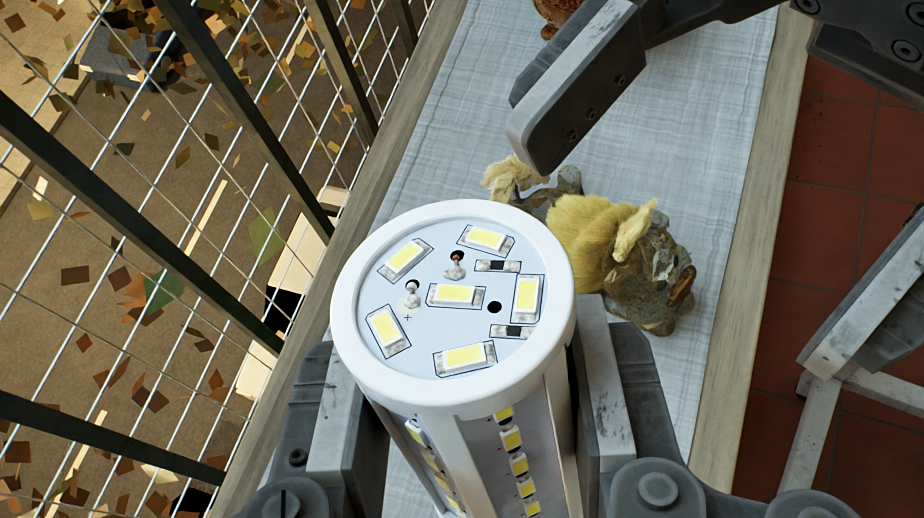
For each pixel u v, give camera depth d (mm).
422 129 521
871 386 969
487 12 559
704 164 479
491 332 98
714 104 498
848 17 152
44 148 322
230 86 439
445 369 95
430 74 543
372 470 114
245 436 441
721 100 499
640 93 510
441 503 153
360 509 106
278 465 107
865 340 121
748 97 497
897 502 1028
